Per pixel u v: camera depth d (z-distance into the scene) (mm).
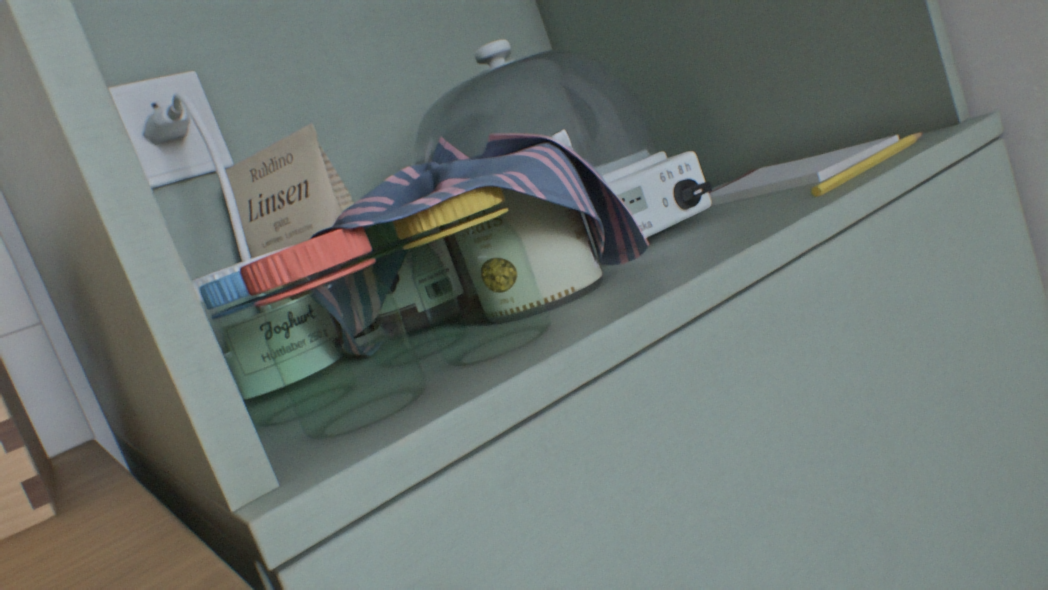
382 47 763
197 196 650
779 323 398
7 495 346
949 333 496
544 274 414
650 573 332
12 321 571
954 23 578
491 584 287
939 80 574
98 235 260
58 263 420
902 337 464
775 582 378
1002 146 565
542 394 307
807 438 402
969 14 568
